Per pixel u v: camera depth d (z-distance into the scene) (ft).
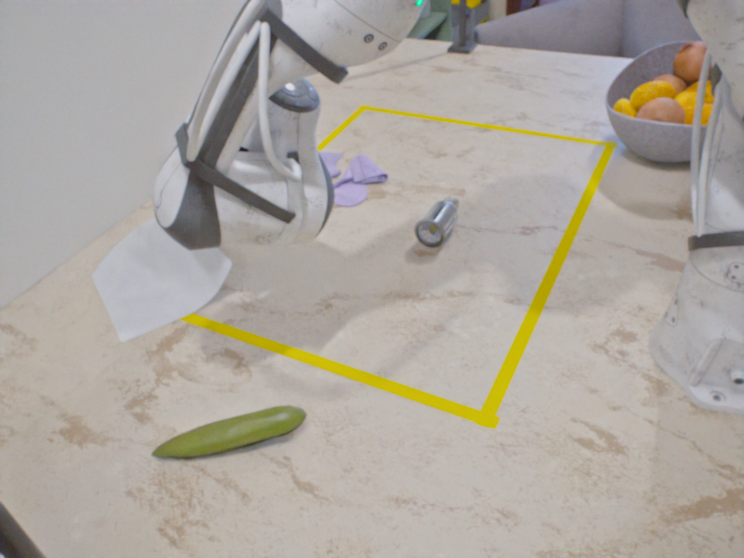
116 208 3.645
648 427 2.308
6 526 1.301
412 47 5.463
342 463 2.298
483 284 2.994
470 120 4.311
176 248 3.005
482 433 2.348
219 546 2.091
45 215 3.244
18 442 2.495
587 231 3.245
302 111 2.102
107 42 3.327
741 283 2.127
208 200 1.920
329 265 3.204
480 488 2.175
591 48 7.041
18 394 2.694
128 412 2.567
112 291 3.166
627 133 3.498
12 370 2.809
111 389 2.672
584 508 2.088
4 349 2.920
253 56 1.683
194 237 1.972
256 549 2.072
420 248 3.250
